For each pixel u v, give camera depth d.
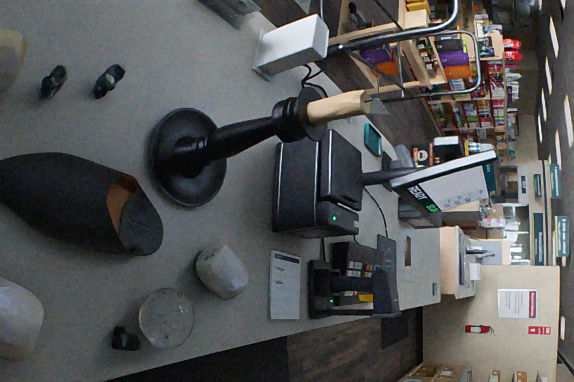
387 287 0.764
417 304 1.810
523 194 10.245
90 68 0.197
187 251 0.443
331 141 0.579
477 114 6.101
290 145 0.600
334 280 0.811
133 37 0.235
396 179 0.795
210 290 0.500
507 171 11.047
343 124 0.892
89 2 0.137
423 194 0.892
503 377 5.276
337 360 2.933
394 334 4.399
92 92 0.217
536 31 7.697
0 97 0.095
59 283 0.243
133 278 0.352
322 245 0.844
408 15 1.818
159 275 0.396
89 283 0.286
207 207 0.471
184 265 0.440
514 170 10.882
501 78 4.440
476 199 1.049
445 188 0.880
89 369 0.290
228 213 0.520
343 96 0.326
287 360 2.209
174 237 0.414
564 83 5.680
